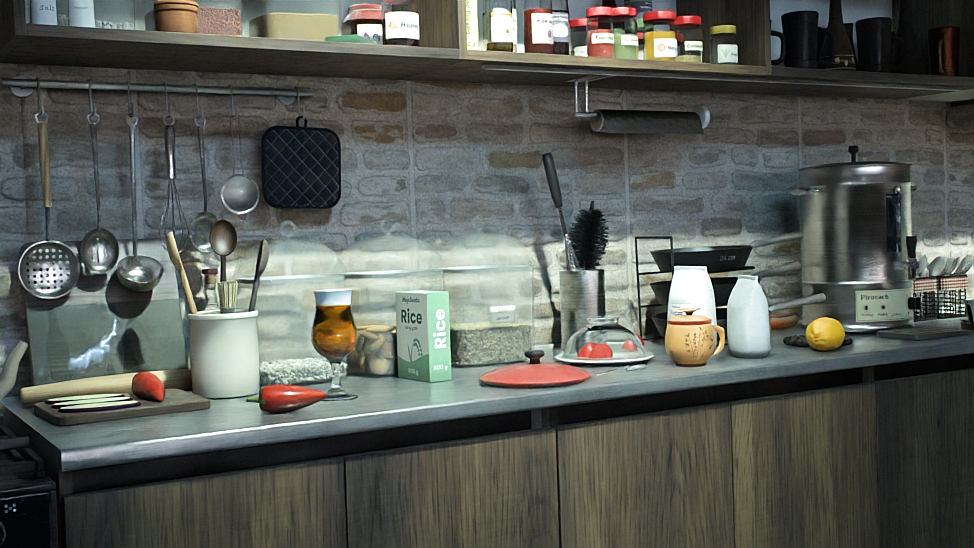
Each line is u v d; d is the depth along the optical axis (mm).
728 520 2237
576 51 2633
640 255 2865
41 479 1594
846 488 2402
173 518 1686
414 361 2195
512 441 1983
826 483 2372
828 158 3193
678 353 2257
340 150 2370
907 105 3362
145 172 2247
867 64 2906
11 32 1848
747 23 2681
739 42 2707
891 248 2755
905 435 2493
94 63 2135
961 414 2586
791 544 2324
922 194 3390
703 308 2449
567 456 2042
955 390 2575
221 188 2232
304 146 2327
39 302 2095
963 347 2556
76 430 1753
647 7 2725
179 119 2277
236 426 1737
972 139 3500
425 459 1897
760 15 2644
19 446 1701
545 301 2726
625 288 2846
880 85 2883
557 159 2732
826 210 2788
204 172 2217
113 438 1670
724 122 3003
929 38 3068
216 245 2162
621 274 2835
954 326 2892
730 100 3015
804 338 2592
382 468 1857
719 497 2225
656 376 2138
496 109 2647
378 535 1855
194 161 2289
